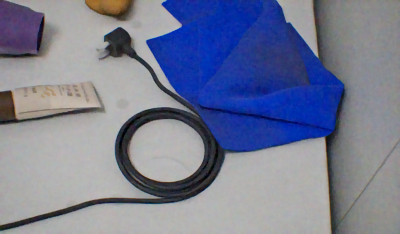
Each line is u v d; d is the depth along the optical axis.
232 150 0.610
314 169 0.622
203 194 0.591
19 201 0.563
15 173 0.579
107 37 0.658
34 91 0.597
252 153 0.625
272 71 0.658
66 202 0.569
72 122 0.621
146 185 0.590
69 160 0.595
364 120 0.606
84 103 0.610
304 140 0.642
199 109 0.632
